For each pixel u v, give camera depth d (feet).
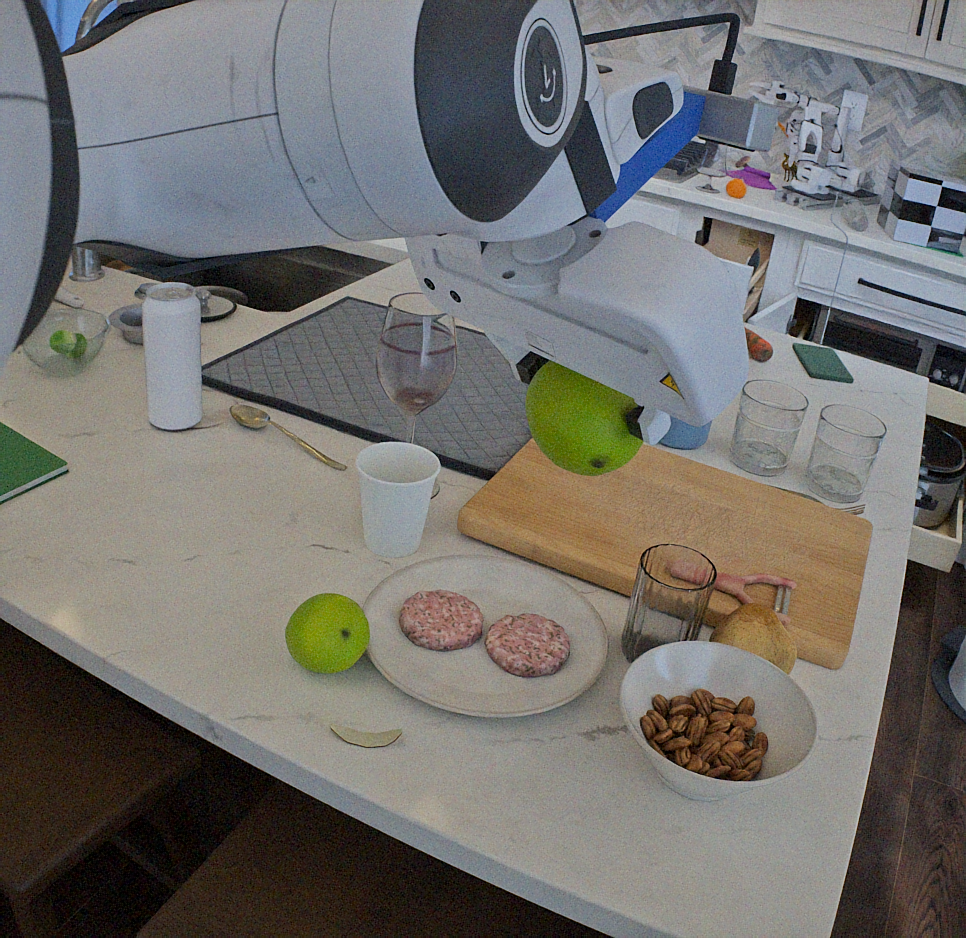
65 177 0.525
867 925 5.174
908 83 8.829
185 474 3.303
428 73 0.824
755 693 2.399
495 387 4.154
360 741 2.308
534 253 1.453
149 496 3.155
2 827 2.920
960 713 6.909
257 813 3.131
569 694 2.454
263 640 2.600
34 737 3.327
